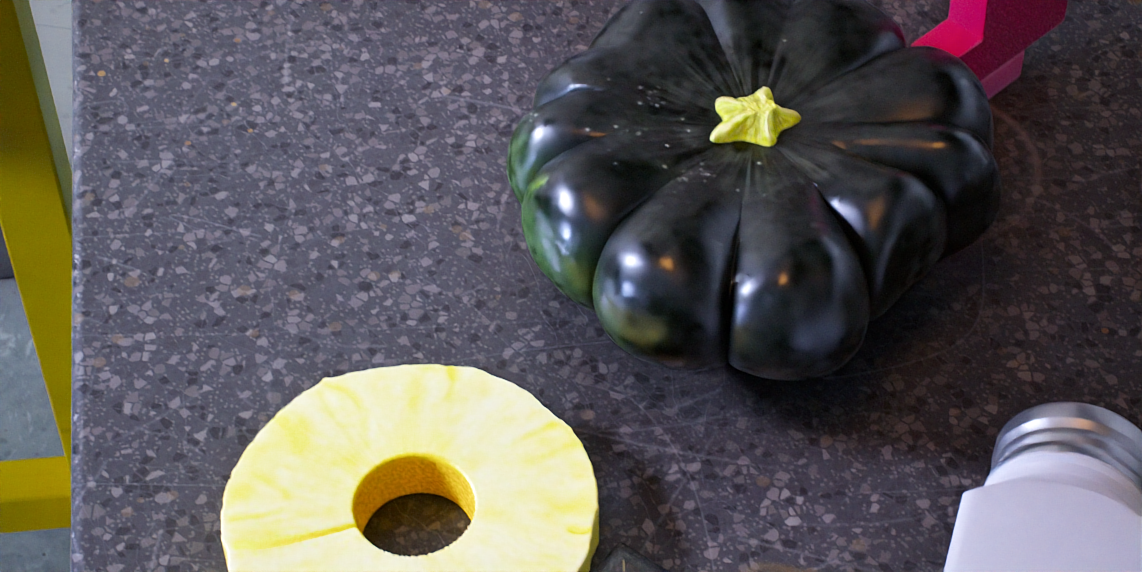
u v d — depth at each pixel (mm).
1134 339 645
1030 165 691
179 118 713
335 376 642
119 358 649
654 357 602
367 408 615
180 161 700
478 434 608
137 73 727
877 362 641
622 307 596
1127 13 734
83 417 635
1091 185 685
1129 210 677
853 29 650
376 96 717
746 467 618
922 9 738
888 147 621
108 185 694
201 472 621
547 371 642
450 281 665
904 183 608
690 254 592
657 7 655
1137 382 634
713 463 619
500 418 612
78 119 714
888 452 620
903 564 596
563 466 601
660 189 611
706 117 634
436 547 603
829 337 592
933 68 636
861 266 600
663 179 613
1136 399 630
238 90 721
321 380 642
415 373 623
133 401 638
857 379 637
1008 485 555
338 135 706
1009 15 688
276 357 647
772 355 593
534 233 617
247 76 725
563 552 582
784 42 649
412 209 685
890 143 621
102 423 633
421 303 660
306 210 685
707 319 592
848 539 602
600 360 644
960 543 542
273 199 689
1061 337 646
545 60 727
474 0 746
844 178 612
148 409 636
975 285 659
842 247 596
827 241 595
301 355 648
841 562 597
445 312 657
